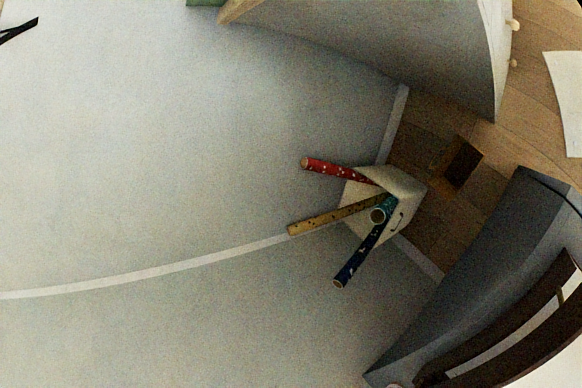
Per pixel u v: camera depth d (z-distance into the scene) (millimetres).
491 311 147
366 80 625
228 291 596
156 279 561
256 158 590
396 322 557
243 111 485
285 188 724
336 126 682
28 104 143
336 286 637
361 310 598
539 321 67
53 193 280
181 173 488
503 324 111
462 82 279
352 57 539
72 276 401
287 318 551
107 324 368
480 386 66
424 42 196
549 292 57
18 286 224
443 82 368
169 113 388
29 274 265
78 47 172
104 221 414
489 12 64
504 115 407
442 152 703
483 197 563
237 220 688
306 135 638
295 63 471
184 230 590
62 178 287
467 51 143
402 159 895
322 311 586
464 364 156
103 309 400
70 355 220
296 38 425
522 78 274
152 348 373
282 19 285
